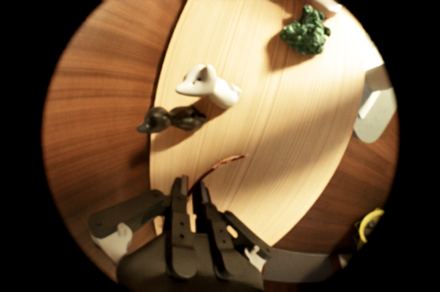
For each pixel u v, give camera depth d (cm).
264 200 20.9
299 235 76.3
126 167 26.6
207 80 9.5
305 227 73.2
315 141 16.0
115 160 22.7
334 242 63.7
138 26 14.9
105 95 16.1
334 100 13.6
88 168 15.6
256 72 17.0
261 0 12.8
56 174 8.2
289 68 15.1
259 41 15.5
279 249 86.1
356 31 7.7
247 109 18.7
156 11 15.8
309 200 17.9
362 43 8.0
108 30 10.2
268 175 19.8
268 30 14.4
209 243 5.8
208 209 9.1
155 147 27.3
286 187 19.0
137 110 25.3
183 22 18.4
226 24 16.2
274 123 17.8
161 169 28.2
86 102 12.7
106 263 16.4
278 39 14.4
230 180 22.4
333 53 11.6
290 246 81.6
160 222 36.6
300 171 17.7
